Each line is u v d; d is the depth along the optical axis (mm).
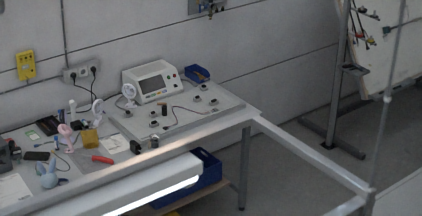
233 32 4879
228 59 4969
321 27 5531
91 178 1695
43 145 3806
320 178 5024
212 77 4942
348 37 5031
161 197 4310
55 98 4106
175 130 3948
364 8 4737
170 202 4386
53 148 3780
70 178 3519
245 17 4892
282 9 5117
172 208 4358
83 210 1623
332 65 5868
